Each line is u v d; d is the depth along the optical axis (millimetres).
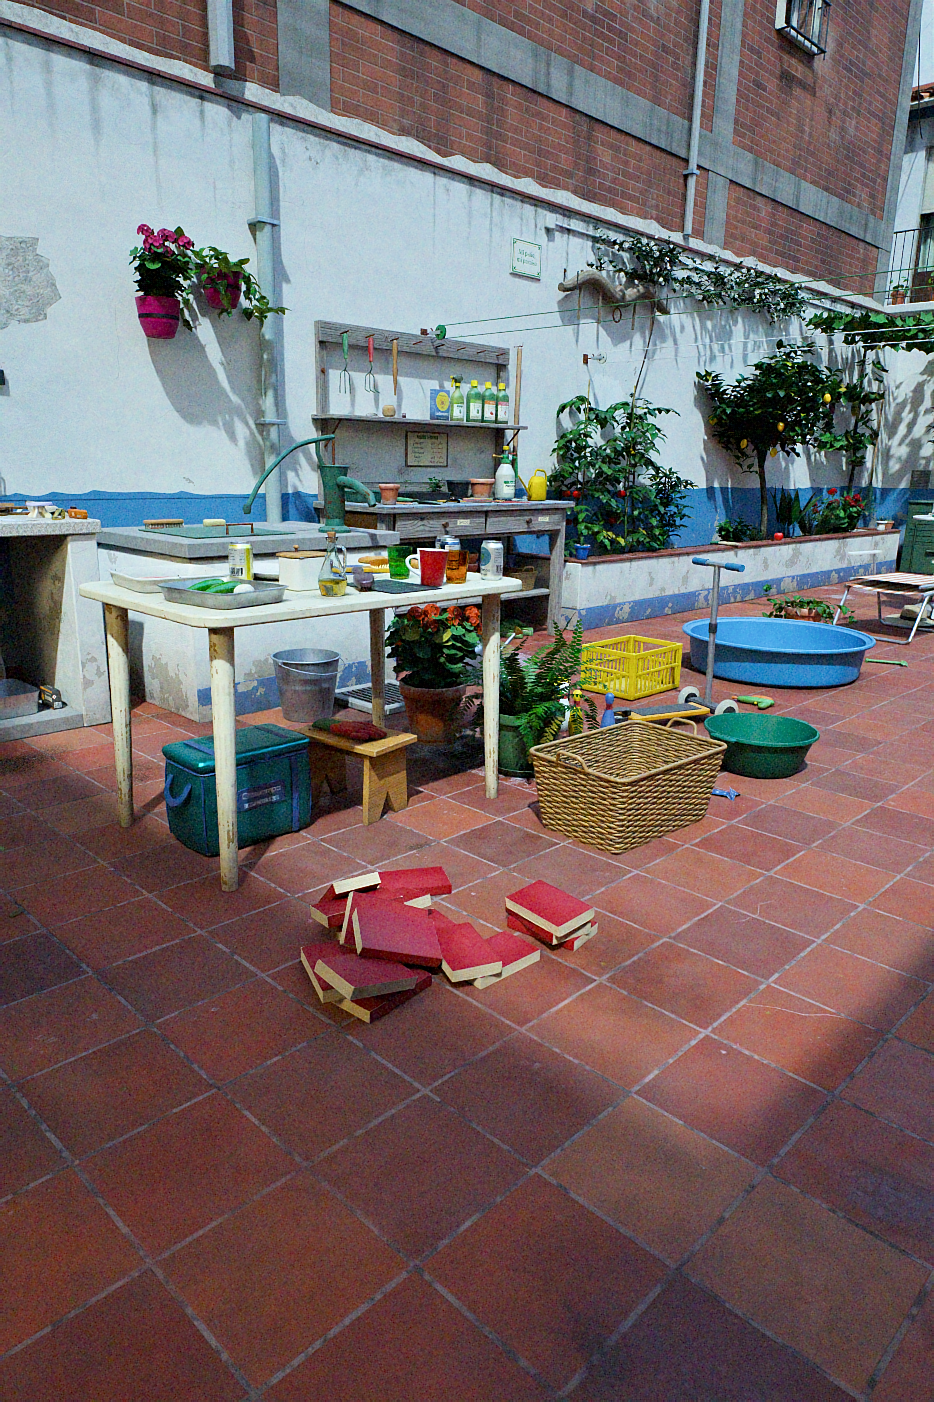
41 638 3746
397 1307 1164
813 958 2015
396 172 4835
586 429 6039
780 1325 1151
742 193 7257
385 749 2639
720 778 3162
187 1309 1156
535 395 5939
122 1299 1167
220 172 4158
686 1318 1158
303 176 4456
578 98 5737
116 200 3862
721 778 3163
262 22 4210
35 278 3698
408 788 3000
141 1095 1538
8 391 3711
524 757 3102
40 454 3846
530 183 5587
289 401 4648
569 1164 1407
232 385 4407
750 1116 1520
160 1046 1666
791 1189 1369
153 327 3926
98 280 3874
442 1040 1702
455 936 1971
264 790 2500
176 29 3946
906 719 3964
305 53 4382
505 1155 1423
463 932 1988
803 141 7752
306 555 2409
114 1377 1068
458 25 4978
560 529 5517
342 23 4497
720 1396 1062
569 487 6087
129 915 2136
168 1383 1063
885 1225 1307
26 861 2405
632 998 1848
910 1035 1748
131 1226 1277
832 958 2017
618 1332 1138
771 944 2070
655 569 6357
